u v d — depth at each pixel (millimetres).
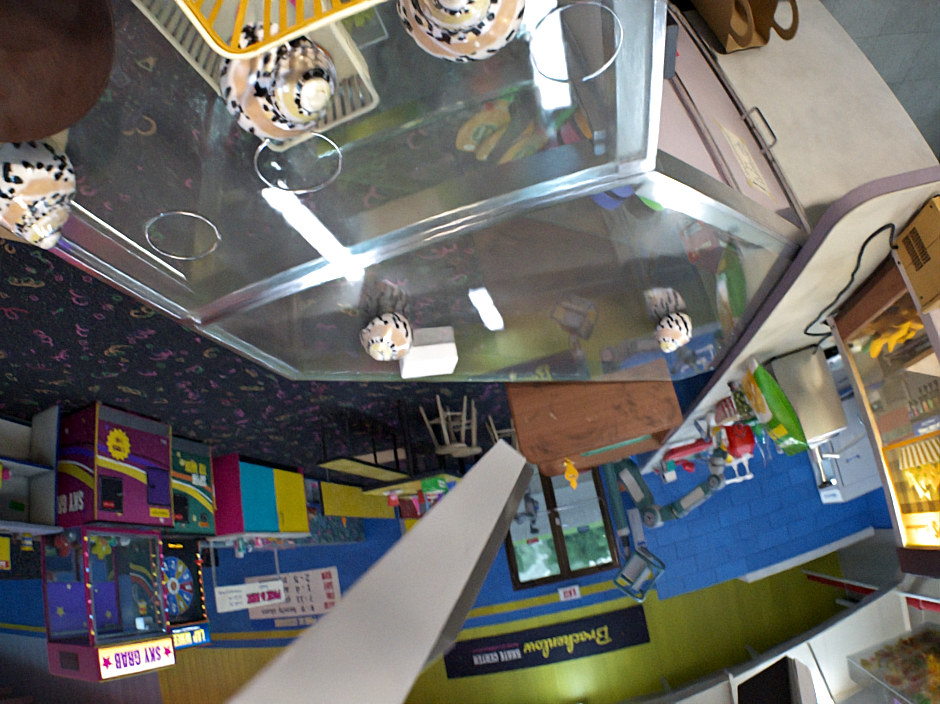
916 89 1670
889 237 724
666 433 1861
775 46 1106
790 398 1311
